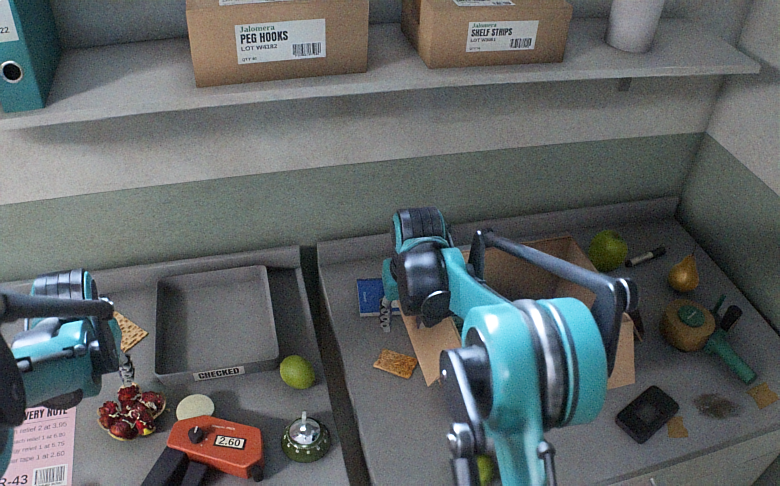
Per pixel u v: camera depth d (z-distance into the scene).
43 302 0.365
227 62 0.872
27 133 1.068
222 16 0.827
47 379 0.466
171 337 1.229
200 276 1.324
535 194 1.497
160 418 1.083
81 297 0.661
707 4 1.265
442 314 0.759
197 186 1.240
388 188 1.370
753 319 1.346
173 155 1.182
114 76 0.909
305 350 1.229
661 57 1.074
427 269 0.743
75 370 0.550
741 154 1.400
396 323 1.297
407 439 1.082
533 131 1.372
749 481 1.392
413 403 1.143
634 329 1.106
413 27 1.012
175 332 1.240
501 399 0.410
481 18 0.931
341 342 1.250
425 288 0.739
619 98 1.373
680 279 1.371
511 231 1.513
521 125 1.353
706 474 1.245
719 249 1.516
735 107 1.397
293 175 1.284
